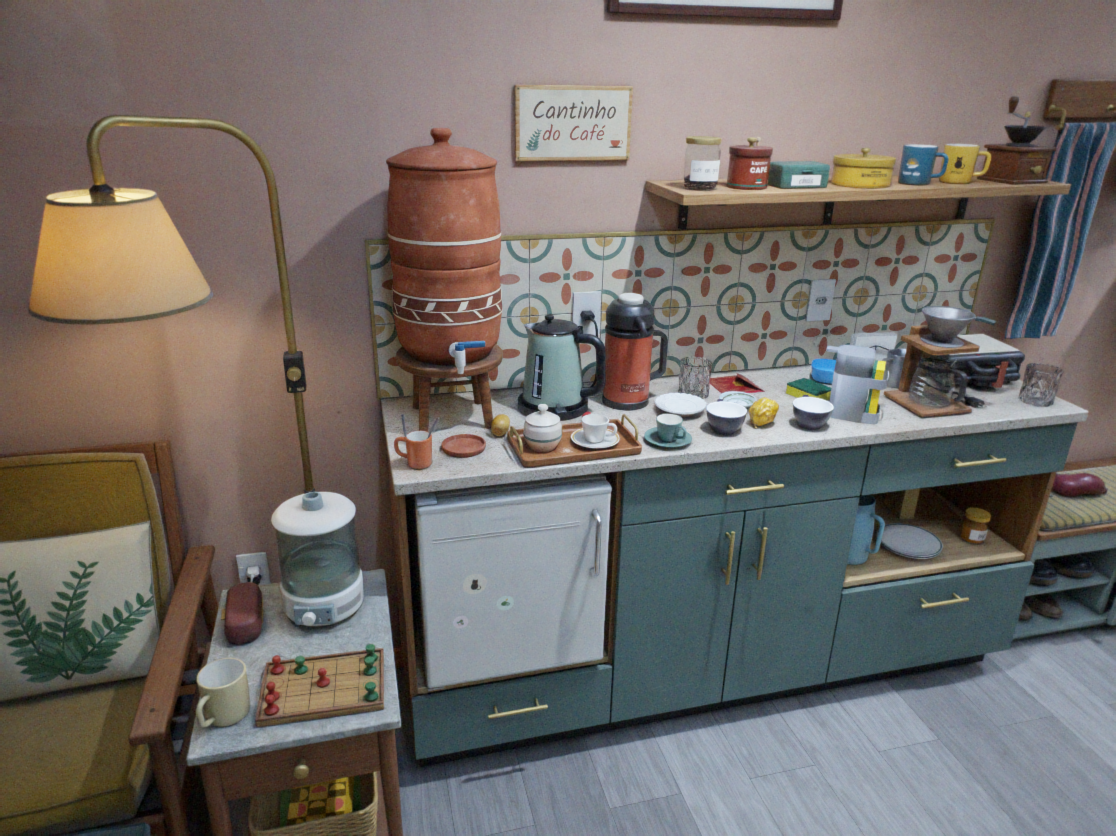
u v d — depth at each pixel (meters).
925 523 2.456
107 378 1.897
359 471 2.155
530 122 1.902
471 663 1.907
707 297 2.208
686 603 2.022
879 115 2.139
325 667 1.568
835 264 2.271
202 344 1.922
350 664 1.576
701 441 1.882
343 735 1.442
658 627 2.030
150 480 1.848
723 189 1.908
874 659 2.286
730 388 2.190
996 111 2.224
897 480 2.042
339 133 1.818
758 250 2.192
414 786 2.036
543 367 1.943
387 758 1.505
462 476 1.701
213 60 1.702
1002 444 2.086
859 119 2.129
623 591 1.955
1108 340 2.659
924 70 2.122
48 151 1.691
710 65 1.972
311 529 1.597
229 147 1.773
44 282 1.376
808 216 2.201
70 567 1.707
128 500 1.812
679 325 2.219
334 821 1.608
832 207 2.202
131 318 1.381
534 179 1.970
